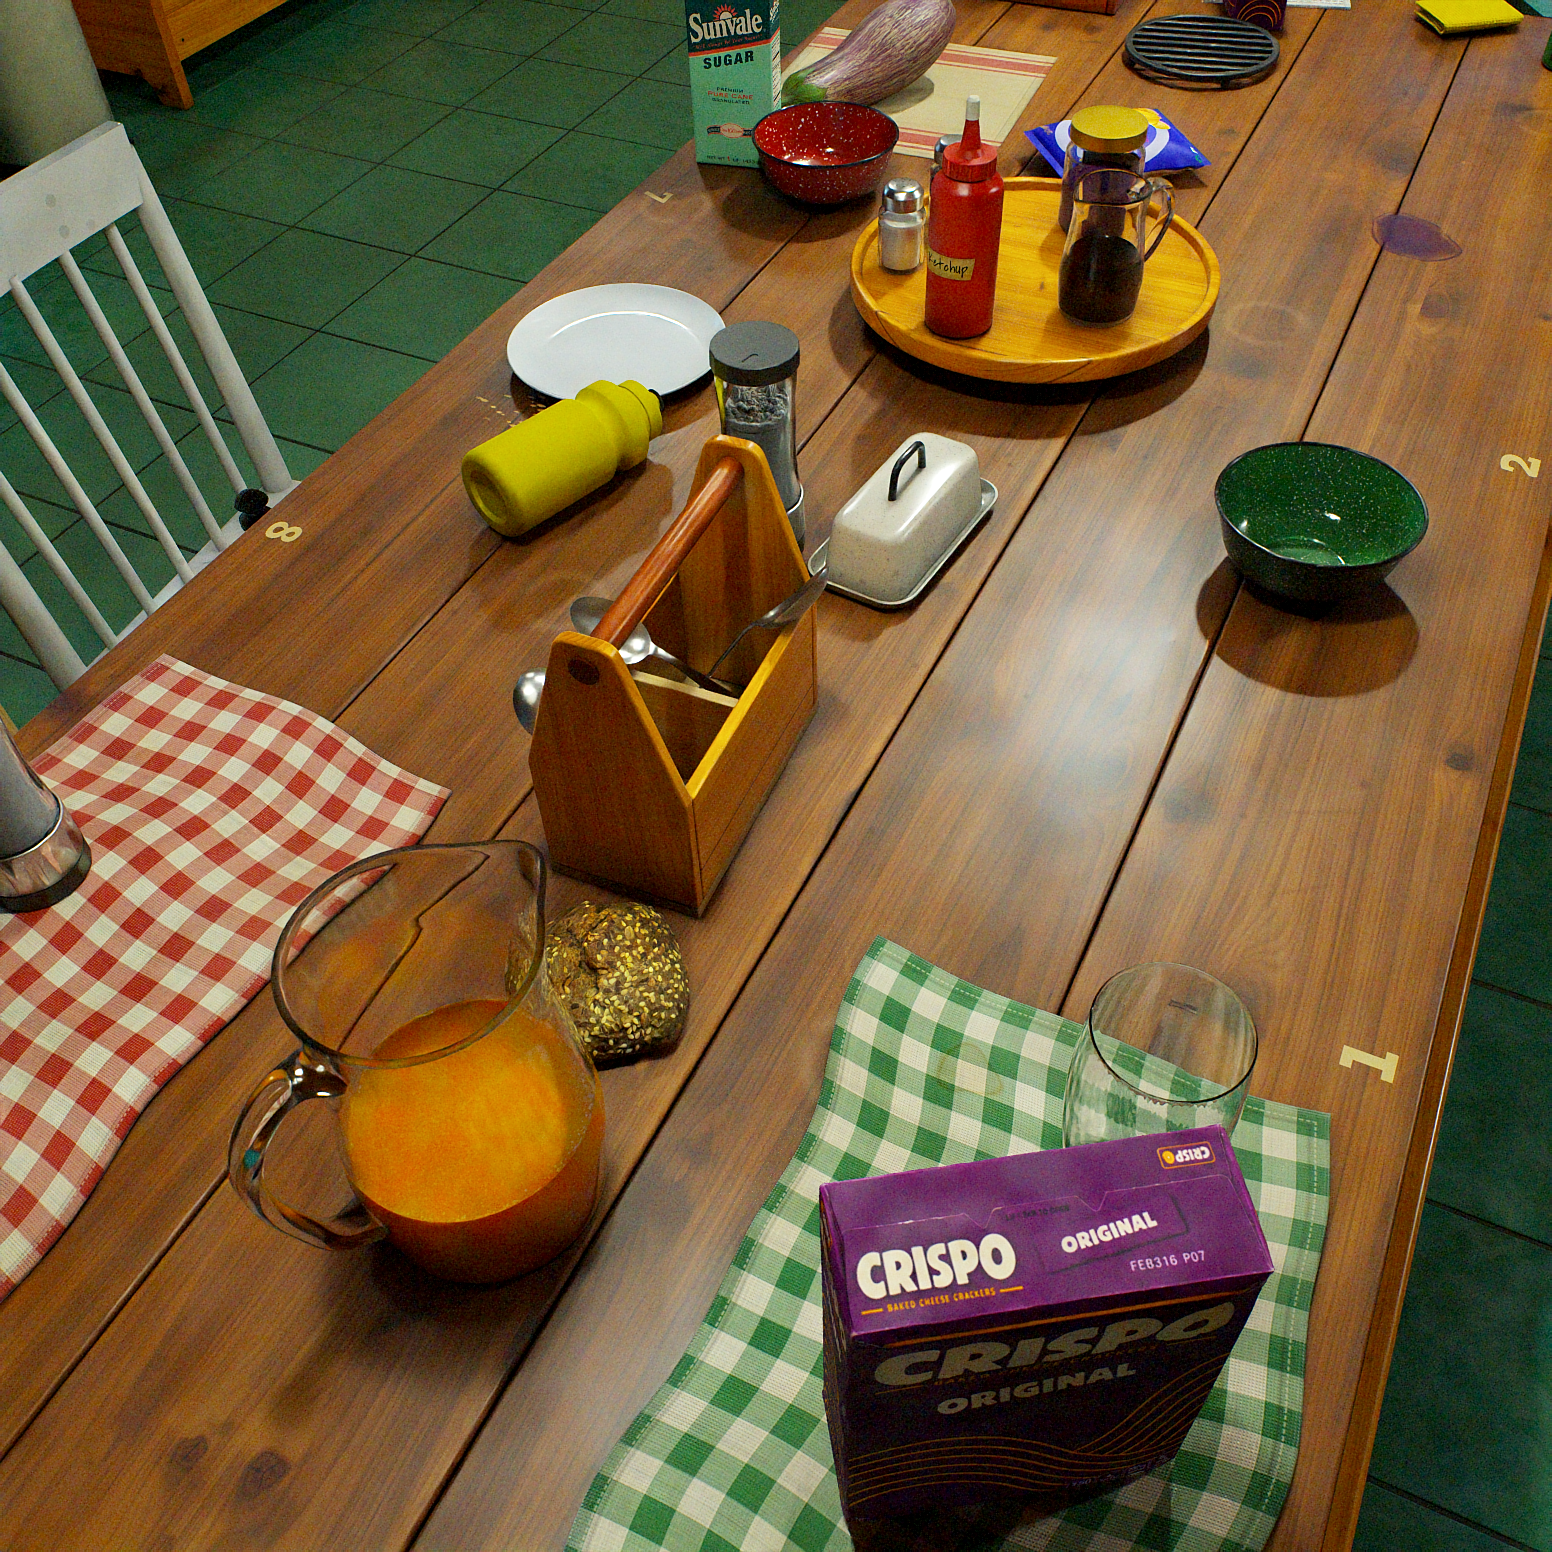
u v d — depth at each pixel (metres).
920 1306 0.524
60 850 0.913
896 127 1.493
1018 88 1.695
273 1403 0.719
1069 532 1.153
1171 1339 0.566
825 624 1.088
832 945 0.894
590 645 0.763
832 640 1.076
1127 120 1.316
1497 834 1.335
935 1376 0.556
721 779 0.874
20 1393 0.726
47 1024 0.866
